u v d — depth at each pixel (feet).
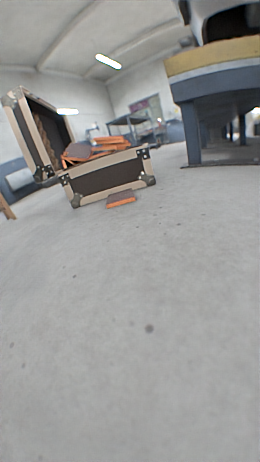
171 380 0.267
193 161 2.084
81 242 1.014
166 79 13.687
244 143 3.502
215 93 1.227
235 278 0.452
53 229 1.434
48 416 0.214
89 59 10.650
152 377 0.286
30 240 1.386
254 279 0.416
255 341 0.266
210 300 0.423
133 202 1.397
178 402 0.217
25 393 0.269
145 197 1.427
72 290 0.642
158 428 0.175
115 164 1.557
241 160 1.758
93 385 0.292
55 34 5.550
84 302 0.566
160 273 0.592
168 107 16.356
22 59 6.849
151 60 12.467
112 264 0.727
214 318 0.369
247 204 0.818
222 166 1.784
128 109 19.201
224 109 2.244
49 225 1.598
